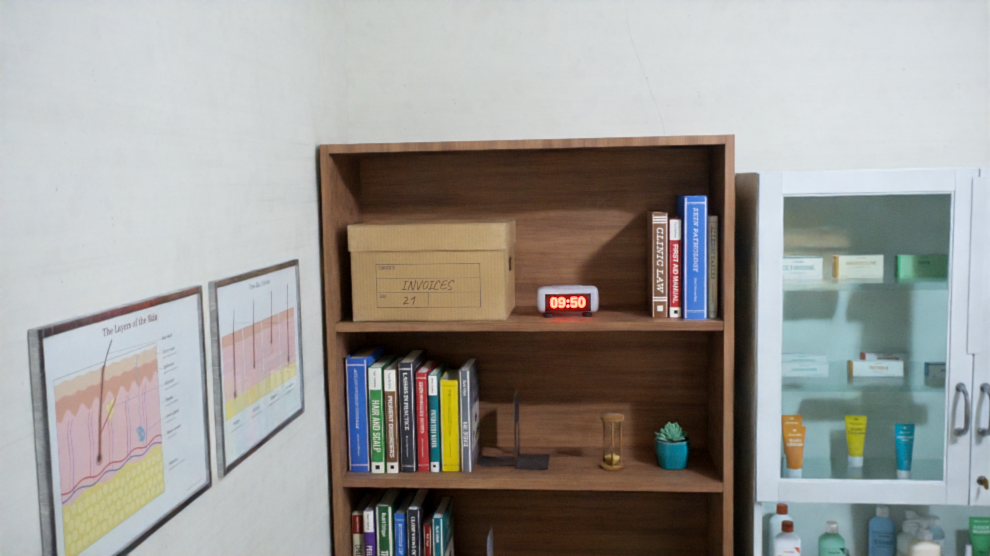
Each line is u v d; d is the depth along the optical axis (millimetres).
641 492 2404
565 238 2356
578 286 2175
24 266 1037
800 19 2275
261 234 1775
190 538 1454
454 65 2371
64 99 1118
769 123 2308
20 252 1030
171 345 1378
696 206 2076
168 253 1386
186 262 1447
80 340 1135
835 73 2280
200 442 1477
